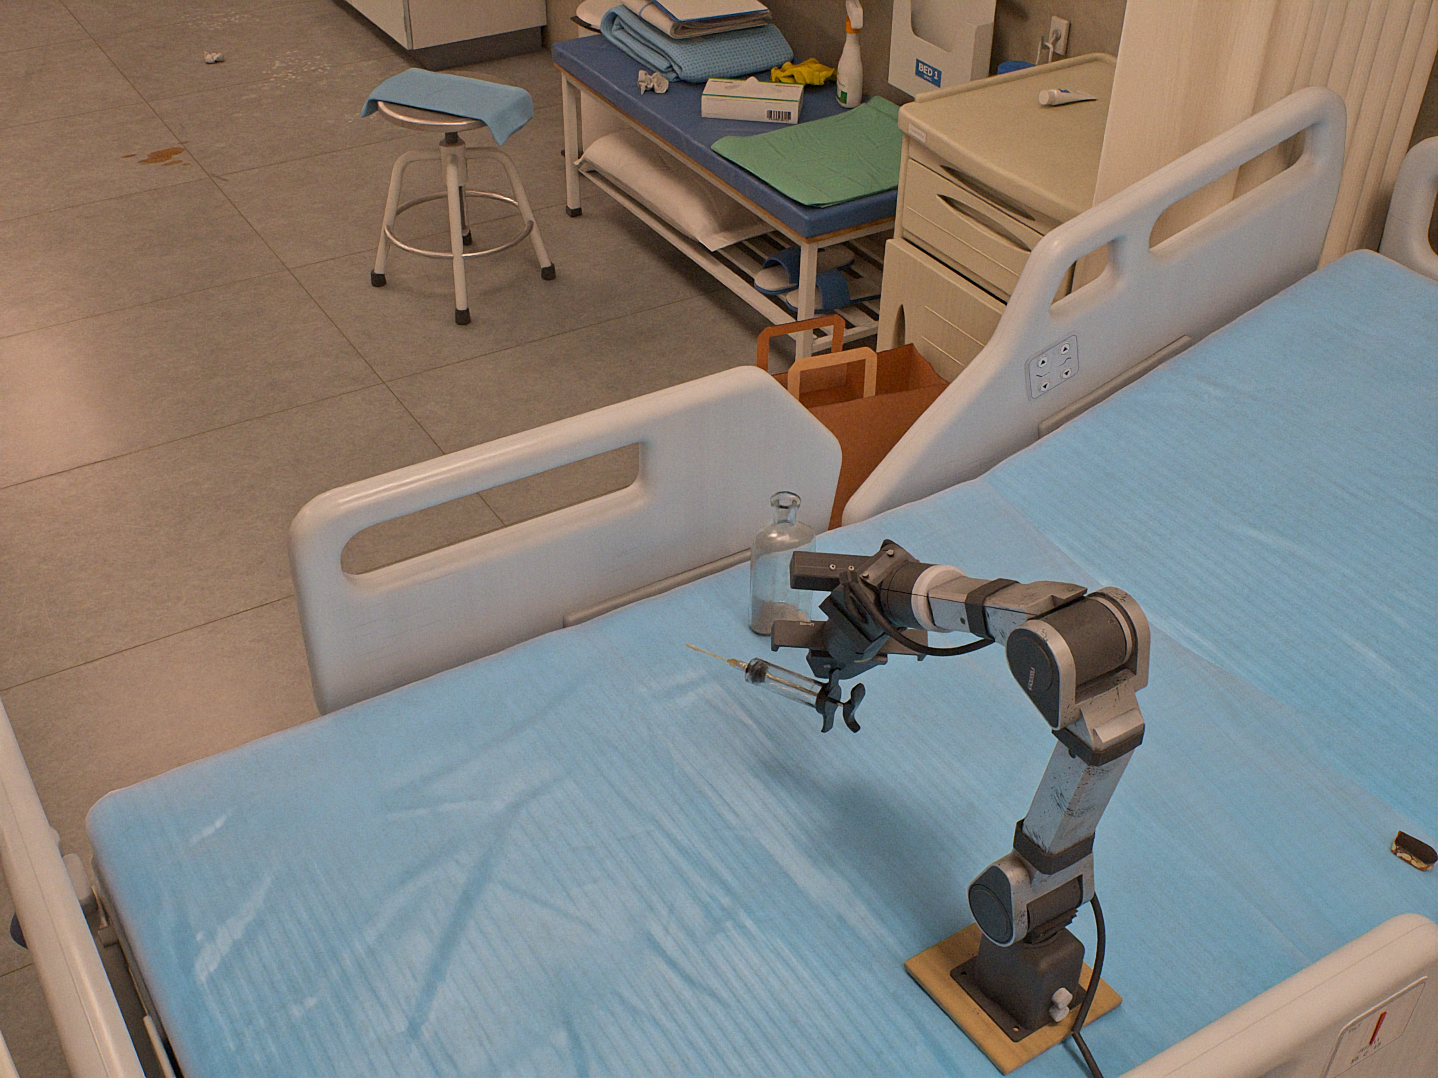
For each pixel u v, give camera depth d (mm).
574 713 1766
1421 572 1873
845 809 1655
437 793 1665
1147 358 2271
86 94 4743
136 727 2627
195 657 2765
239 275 3864
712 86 3545
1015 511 2076
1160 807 1661
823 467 2043
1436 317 2167
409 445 3292
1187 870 1595
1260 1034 1179
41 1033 2159
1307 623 1856
